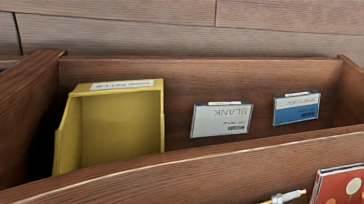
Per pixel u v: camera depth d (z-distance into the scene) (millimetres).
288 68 659
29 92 412
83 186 285
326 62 704
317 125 759
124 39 594
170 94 556
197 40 659
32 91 418
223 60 582
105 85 489
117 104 519
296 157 396
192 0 626
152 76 530
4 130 387
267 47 744
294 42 776
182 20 630
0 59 456
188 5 626
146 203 317
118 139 540
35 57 465
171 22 621
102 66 492
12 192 280
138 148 561
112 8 568
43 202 278
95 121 514
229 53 703
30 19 538
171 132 581
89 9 556
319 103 737
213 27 666
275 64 640
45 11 539
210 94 593
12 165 421
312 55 818
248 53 726
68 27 555
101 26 571
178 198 332
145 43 612
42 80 436
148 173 306
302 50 797
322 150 415
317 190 428
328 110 760
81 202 290
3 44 540
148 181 309
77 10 551
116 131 533
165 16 612
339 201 457
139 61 513
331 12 800
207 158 332
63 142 450
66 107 450
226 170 349
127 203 308
